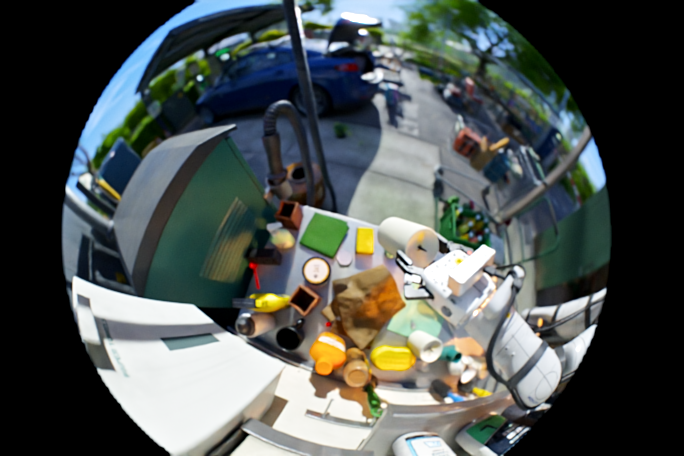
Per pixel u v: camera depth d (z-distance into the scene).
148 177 0.262
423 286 0.259
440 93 3.003
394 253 0.322
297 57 0.353
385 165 1.917
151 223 0.208
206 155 0.306
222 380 0.121
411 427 0.113
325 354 0.340
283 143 2.161
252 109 2.402
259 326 0.425
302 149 0.732
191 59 4.420
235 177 0.448
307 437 0.142
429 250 0.297
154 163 0.286
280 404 0.225
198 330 0.201
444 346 0.487
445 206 1.320
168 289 0.277
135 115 3.262
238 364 0.176
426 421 0.114
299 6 1.420
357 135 2.149
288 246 0.648
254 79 1.719
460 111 2.664
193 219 0.338
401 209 1.690
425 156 1.979
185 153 0.261
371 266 0.624
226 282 0.530
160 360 0.075
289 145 2.132
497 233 1.285
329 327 0.550
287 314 0.571
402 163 1.927
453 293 0.187
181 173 0.255
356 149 2.034
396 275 0.606
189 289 0.355
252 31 2.682
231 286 0.564
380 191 1.777
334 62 1.406
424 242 0.294
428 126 2.273
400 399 0.336
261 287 0.609
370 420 0.225
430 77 3.731
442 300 0.194
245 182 0.502
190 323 0.203
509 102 1.806
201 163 0.301
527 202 1.080
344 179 1.852
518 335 0.092
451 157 1.986
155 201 0.216
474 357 0.409
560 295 0.957
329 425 0.192
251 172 0.513
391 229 0.337
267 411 0.186
